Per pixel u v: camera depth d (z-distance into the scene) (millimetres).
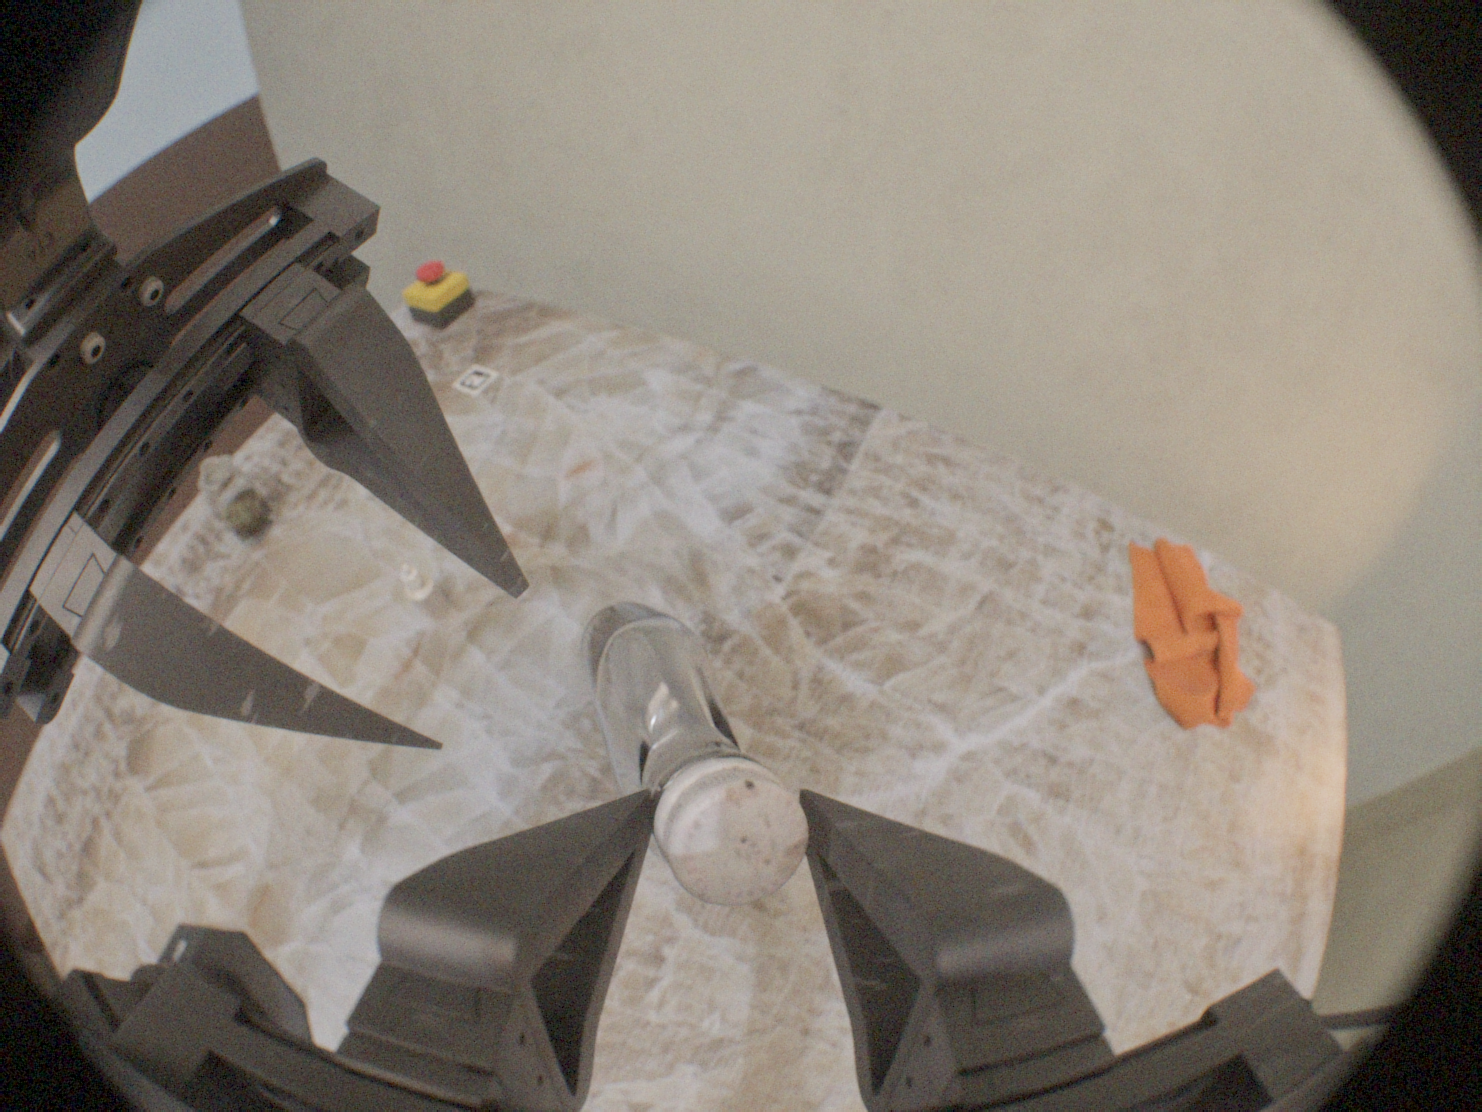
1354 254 287
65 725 380
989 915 60
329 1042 276
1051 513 570
